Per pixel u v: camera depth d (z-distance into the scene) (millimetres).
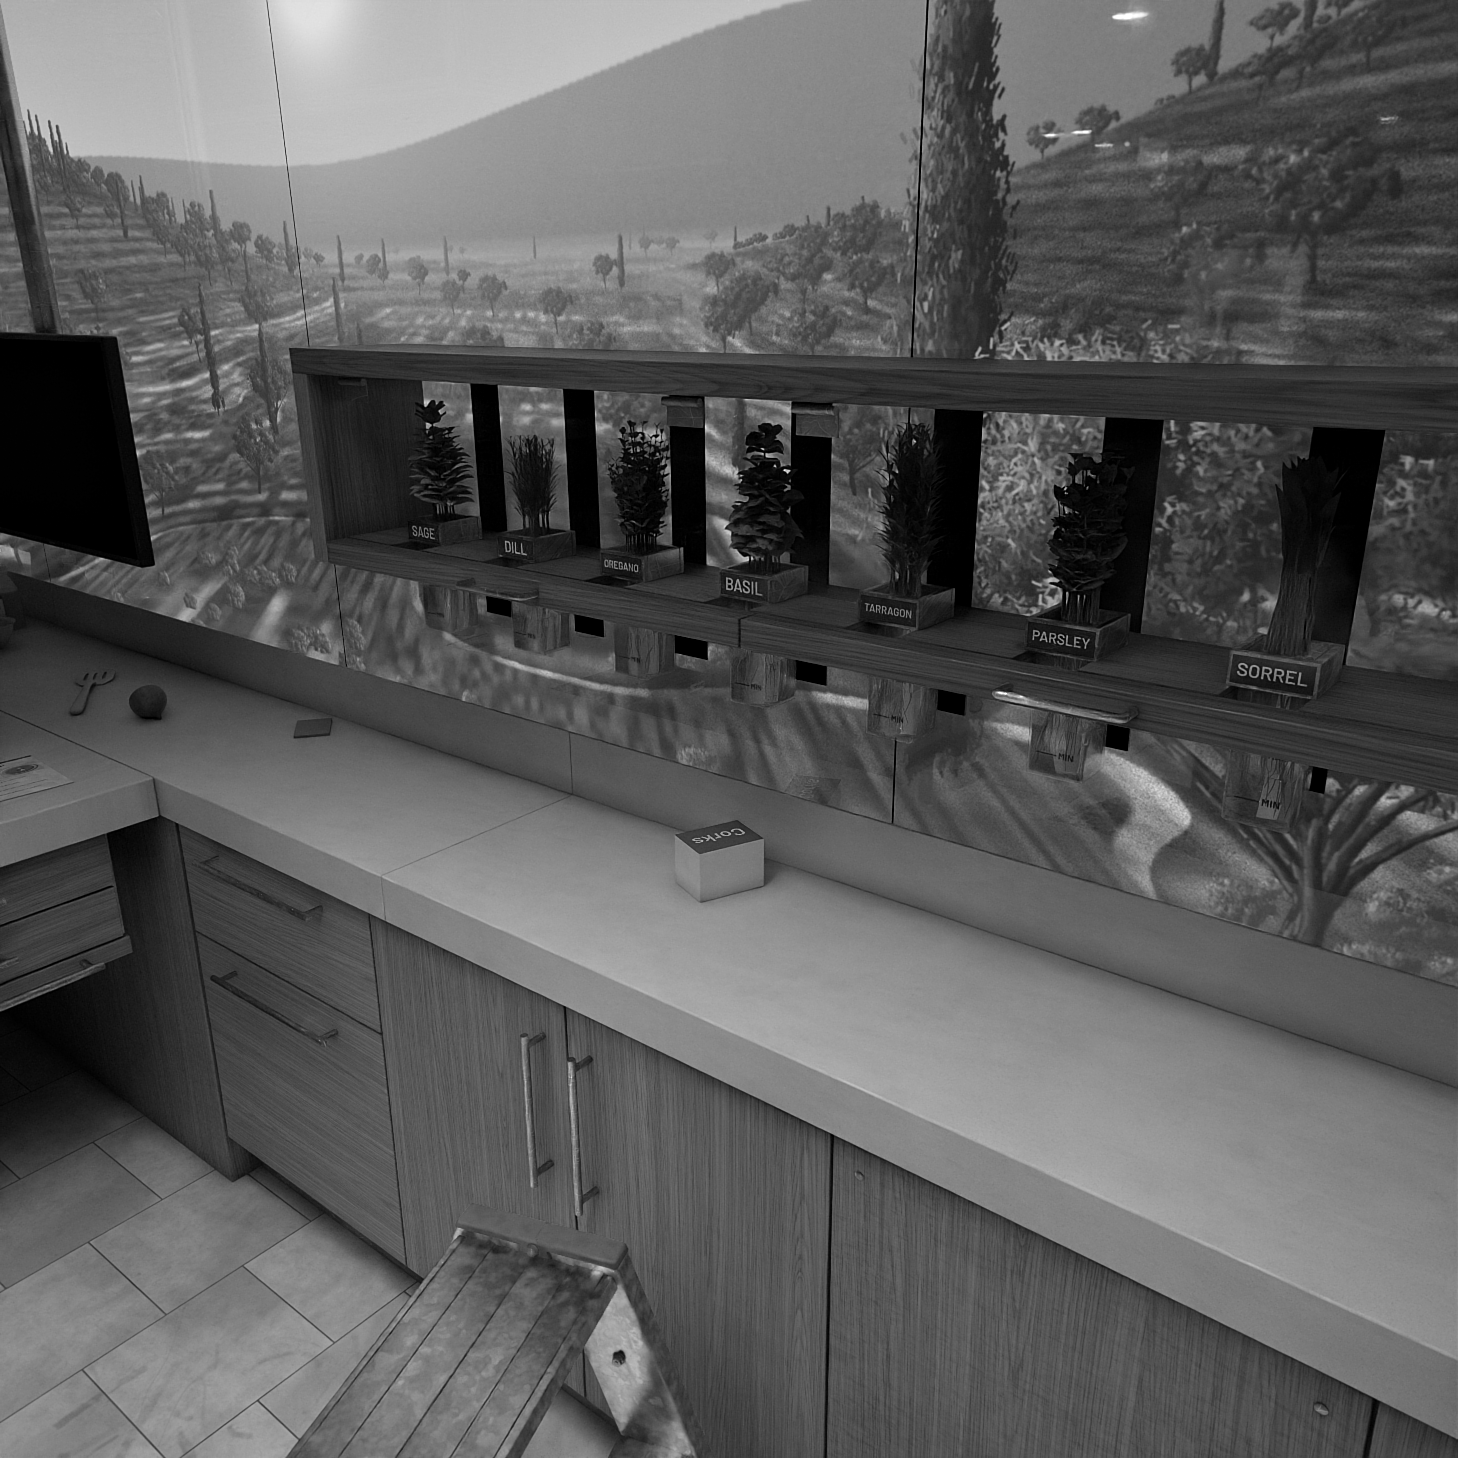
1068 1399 1336
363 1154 2217
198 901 2373
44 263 2521
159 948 2545
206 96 2362
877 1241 1456
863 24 1504
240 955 2328
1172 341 1373
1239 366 1288
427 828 2083
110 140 2607
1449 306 1207
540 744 2238
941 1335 1430
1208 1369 1215
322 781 2290
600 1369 1404
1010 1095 1377
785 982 1605
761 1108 1523
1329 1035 1463
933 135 1484
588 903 1819
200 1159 2692
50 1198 2586
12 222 2963
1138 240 1369
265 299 2415
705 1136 1605
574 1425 2053
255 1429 2056
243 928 2284
